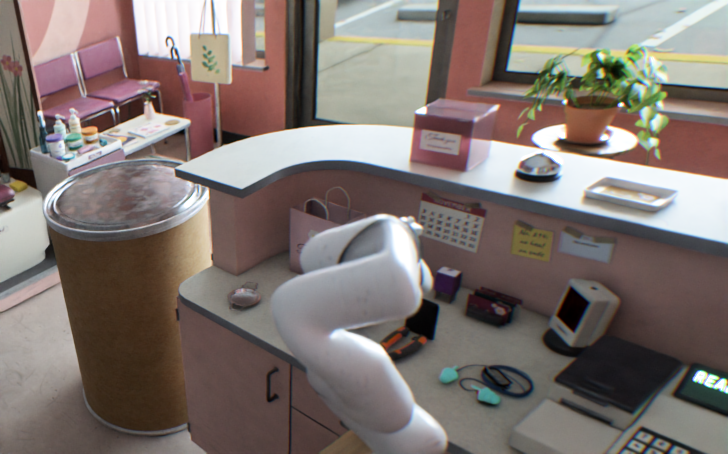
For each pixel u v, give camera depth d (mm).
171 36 4096
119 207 2044
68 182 2327
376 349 815
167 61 4779
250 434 1835
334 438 1523
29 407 2634
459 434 1214
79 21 4659
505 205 1371
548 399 1182
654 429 1069
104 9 4733
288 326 814
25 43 3249
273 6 3776
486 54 2926
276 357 1579
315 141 1795
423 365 1384
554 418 1145
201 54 3836
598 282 1293
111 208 2050
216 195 1748
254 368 1679
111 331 2142
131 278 1997
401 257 761
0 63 3442
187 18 4351
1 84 3520
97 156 3247
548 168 1353
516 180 1397
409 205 1610
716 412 1046
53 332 3054
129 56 5008
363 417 861
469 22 2917
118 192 2145
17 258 3309
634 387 1107
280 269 1807
